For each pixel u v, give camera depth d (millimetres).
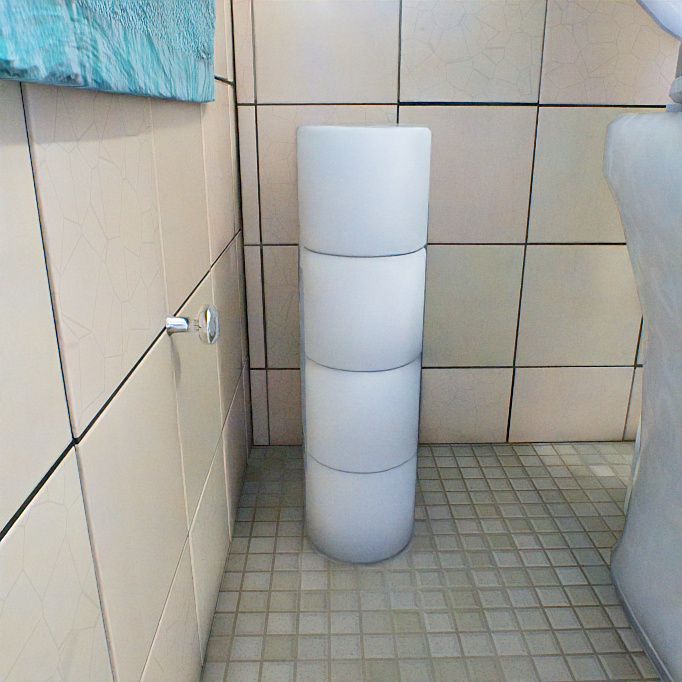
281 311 754
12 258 193
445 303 754
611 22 655
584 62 668
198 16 389
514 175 706
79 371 246
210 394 523
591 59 667
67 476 232
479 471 753
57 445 225
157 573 354
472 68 669
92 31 215
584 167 704
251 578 577
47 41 181
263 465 767
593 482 728
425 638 508
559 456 785
